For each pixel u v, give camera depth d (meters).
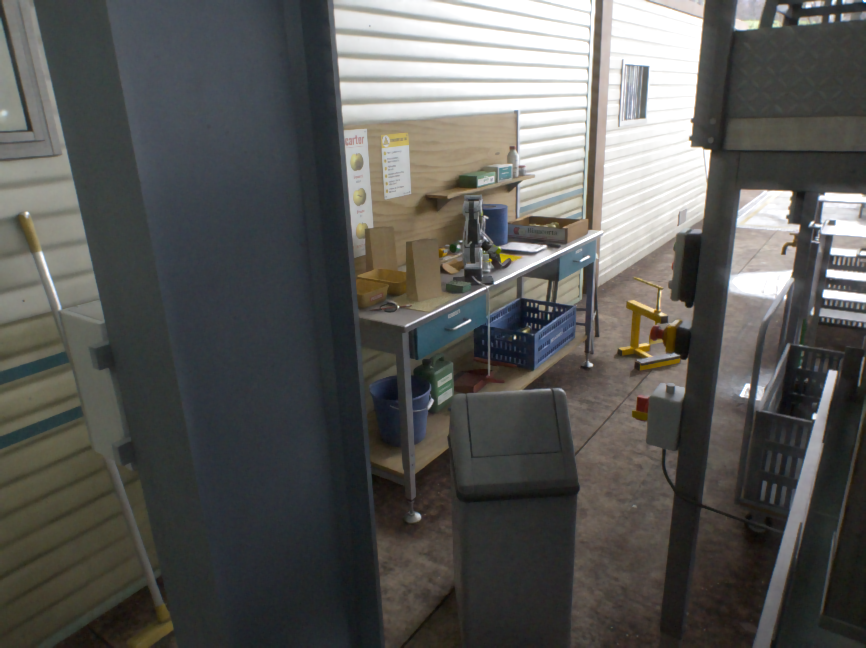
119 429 1.099
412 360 3.569
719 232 1.383
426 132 3.190
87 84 0.839
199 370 1.060
